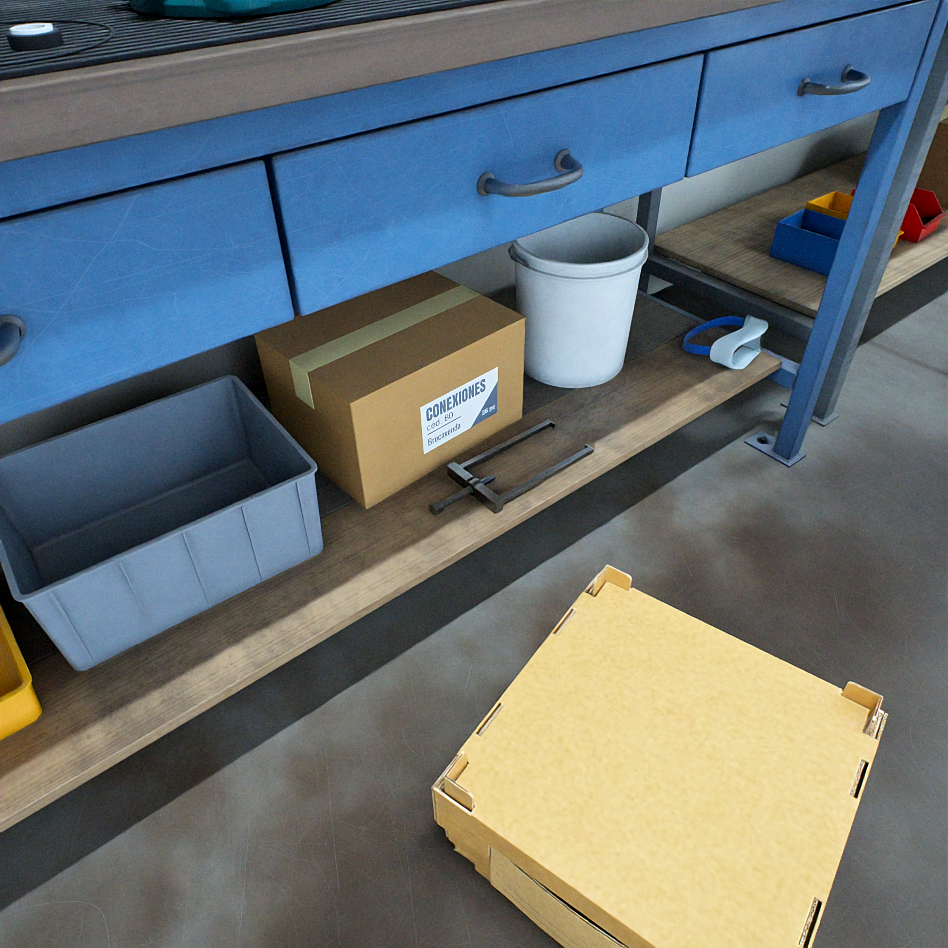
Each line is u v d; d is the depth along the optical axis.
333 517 1.126
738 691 0.940
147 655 0.940
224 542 0.941
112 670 0.924
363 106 0.561
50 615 0.843
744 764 0.866
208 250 0.544
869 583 1.287
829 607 1.249
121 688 0.904
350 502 1.152
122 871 0.948
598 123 0.724
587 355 1.328
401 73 0.535
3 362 0.458
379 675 1.163
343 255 0.618
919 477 1.494
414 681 1.154
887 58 0.995
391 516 1.125
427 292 1.248
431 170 0.630
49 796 0.809
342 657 1.190
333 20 0.508
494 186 0.661
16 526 1.047
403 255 0.656
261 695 1.140
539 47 0.599
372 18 0.522
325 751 1.068
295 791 1.024
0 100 0.399
